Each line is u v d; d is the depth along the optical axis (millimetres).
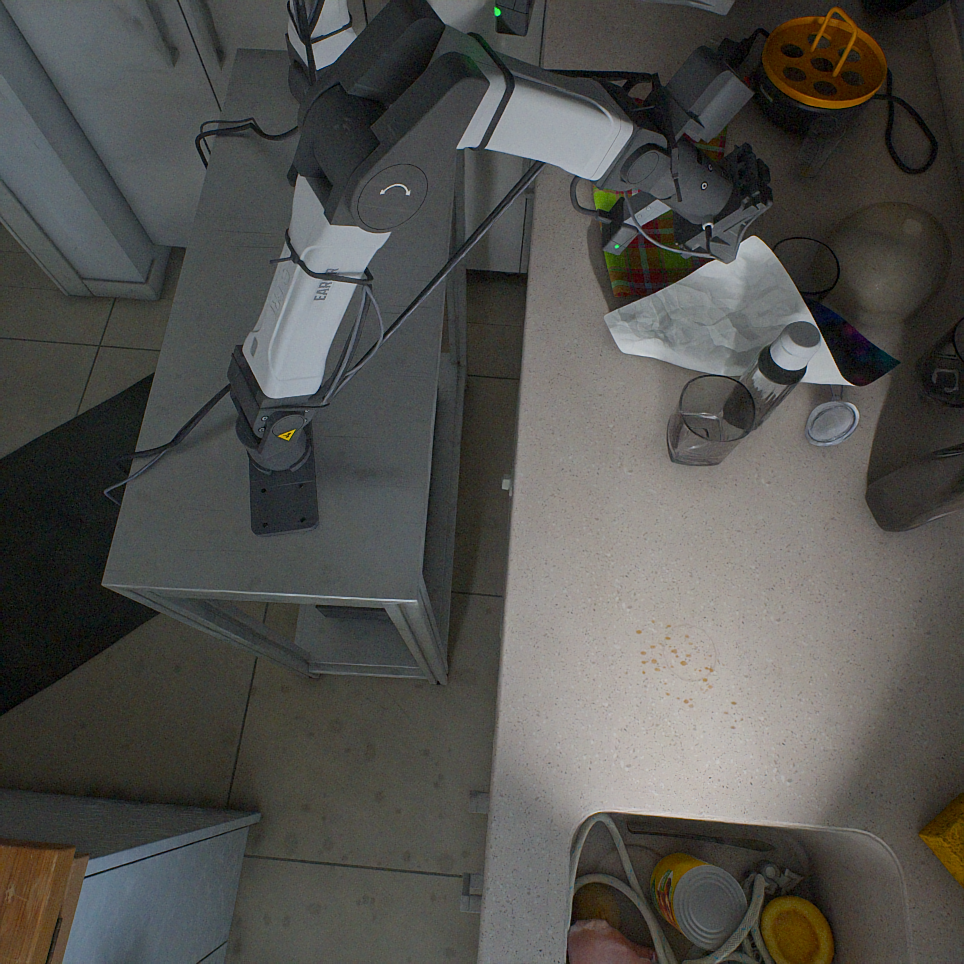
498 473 1772
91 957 837
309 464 759
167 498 753
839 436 781
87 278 1893
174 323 834
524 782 680
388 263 870
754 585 755
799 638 734
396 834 1469
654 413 830
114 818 1182
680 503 788
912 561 766
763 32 1049
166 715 1551
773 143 988
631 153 586
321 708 1560
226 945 1323
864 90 939
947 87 1009
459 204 1218
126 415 1816
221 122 950
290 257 525
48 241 1745
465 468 1776
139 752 1522
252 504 741
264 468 747
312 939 1399
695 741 696
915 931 638
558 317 878
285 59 999
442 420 1658
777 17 1084
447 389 1689
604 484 796
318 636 1470
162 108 1486
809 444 817
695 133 622
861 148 987
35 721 1543
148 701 1561
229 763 1516
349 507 752
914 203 951
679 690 714
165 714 1552
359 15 1260
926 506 700
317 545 736
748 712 707
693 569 760
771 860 809
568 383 843
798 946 745
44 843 729
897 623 741
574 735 697
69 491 1738
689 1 457
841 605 748
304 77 812
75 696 1564
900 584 757
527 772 684
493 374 1877
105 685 1573
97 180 1638
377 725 1548
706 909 702
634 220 672
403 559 731
